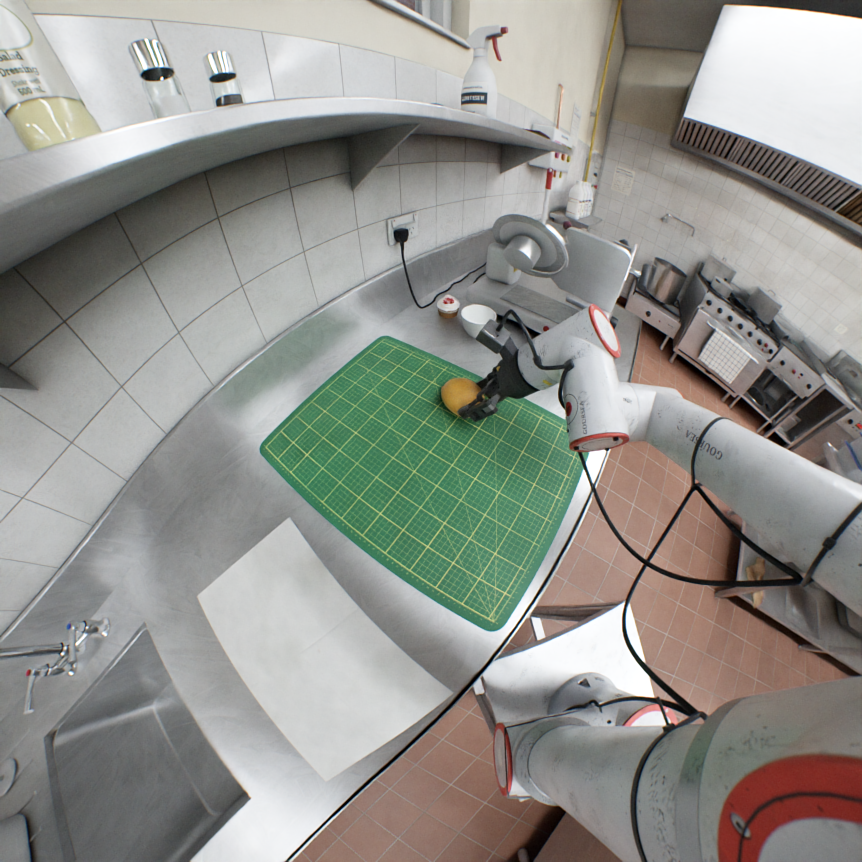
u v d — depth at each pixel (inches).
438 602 15.20
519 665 15.05
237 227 12.62
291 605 14.47
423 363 26.98
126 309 8.75
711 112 17.73
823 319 35.17
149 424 13.40
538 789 4.45
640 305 82.26
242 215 12.32
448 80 13.96
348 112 6.28
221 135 3.92
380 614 14.73
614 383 11.72
